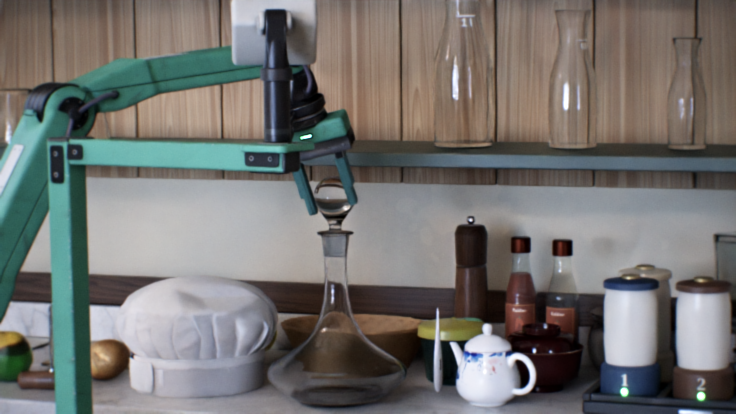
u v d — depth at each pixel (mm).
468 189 2958
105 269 3193
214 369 2674
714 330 2474
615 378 2519
